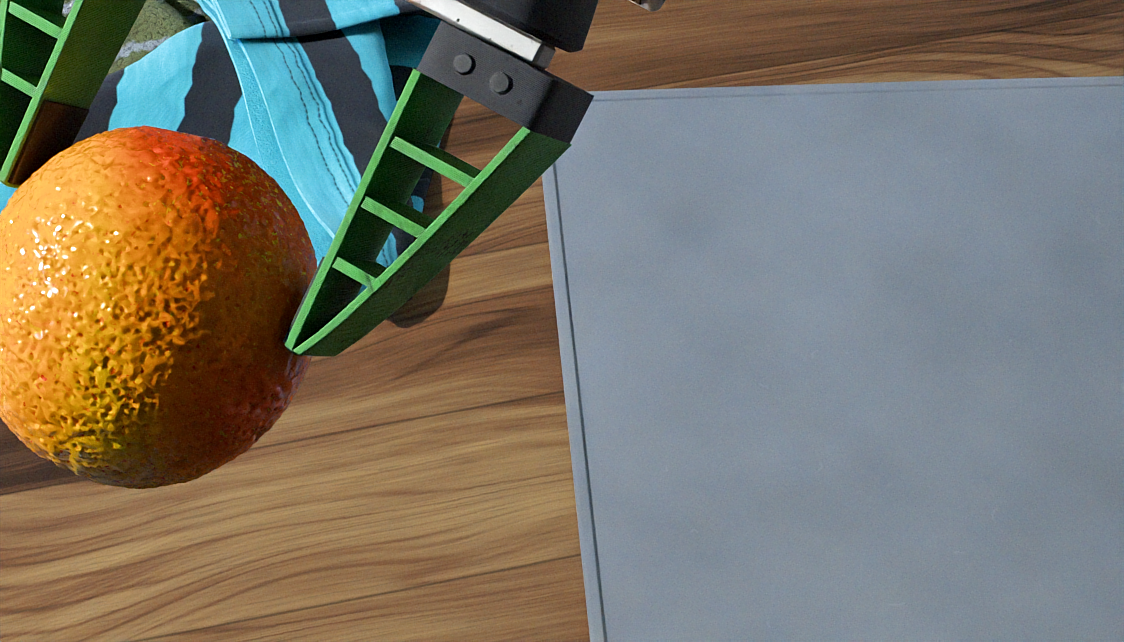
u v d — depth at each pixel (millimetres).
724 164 1071
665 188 1062
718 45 1117
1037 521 962
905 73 1110
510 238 1044
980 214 1059
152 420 560
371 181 556
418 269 564
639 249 1040
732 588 939
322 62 1065
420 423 984
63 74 585
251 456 971
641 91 1096
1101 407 997
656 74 1105
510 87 545
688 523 957
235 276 559
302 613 928
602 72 1104
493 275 1031
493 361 1004
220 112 1042
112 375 553
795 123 1087
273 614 927
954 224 1055
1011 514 964
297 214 588
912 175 1071
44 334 555
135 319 551
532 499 963
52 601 927
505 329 1014
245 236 563
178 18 1070
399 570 941
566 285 1027
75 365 554
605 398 992
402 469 970
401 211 562
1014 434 988
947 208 1060
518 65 545
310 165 1038
